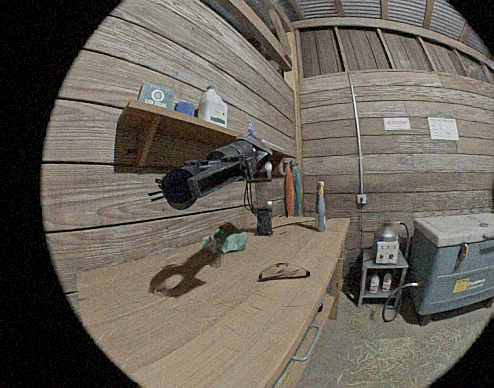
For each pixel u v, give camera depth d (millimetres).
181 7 434
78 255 207
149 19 319
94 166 297
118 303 186
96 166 304
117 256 351
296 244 706
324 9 1553
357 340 831
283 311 285
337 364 645
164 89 424
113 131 351
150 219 500
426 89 1306
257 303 311
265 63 1254
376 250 1301
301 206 1916
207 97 617
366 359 628
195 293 320
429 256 838
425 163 1394
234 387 103
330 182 1840
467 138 1115
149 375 69
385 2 1012
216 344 180
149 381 59
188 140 665
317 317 903
